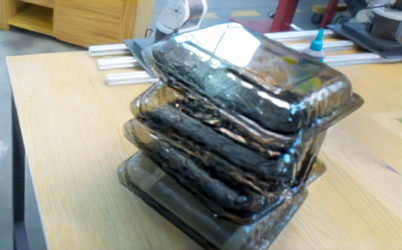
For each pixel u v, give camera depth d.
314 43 0.875
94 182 0.683
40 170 0.706
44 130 0.800
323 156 0.744
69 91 0.921
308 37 1.160
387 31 1.075
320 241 0.589
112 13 2.448
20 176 1.189
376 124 0.828
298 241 0.589
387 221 0.621
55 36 2.736
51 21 2.900
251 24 3.025
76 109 0.862
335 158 0.740
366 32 1.119
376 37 1.092
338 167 0.720
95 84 0.948
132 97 0.903
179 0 0.927
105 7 2.458
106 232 0.599
